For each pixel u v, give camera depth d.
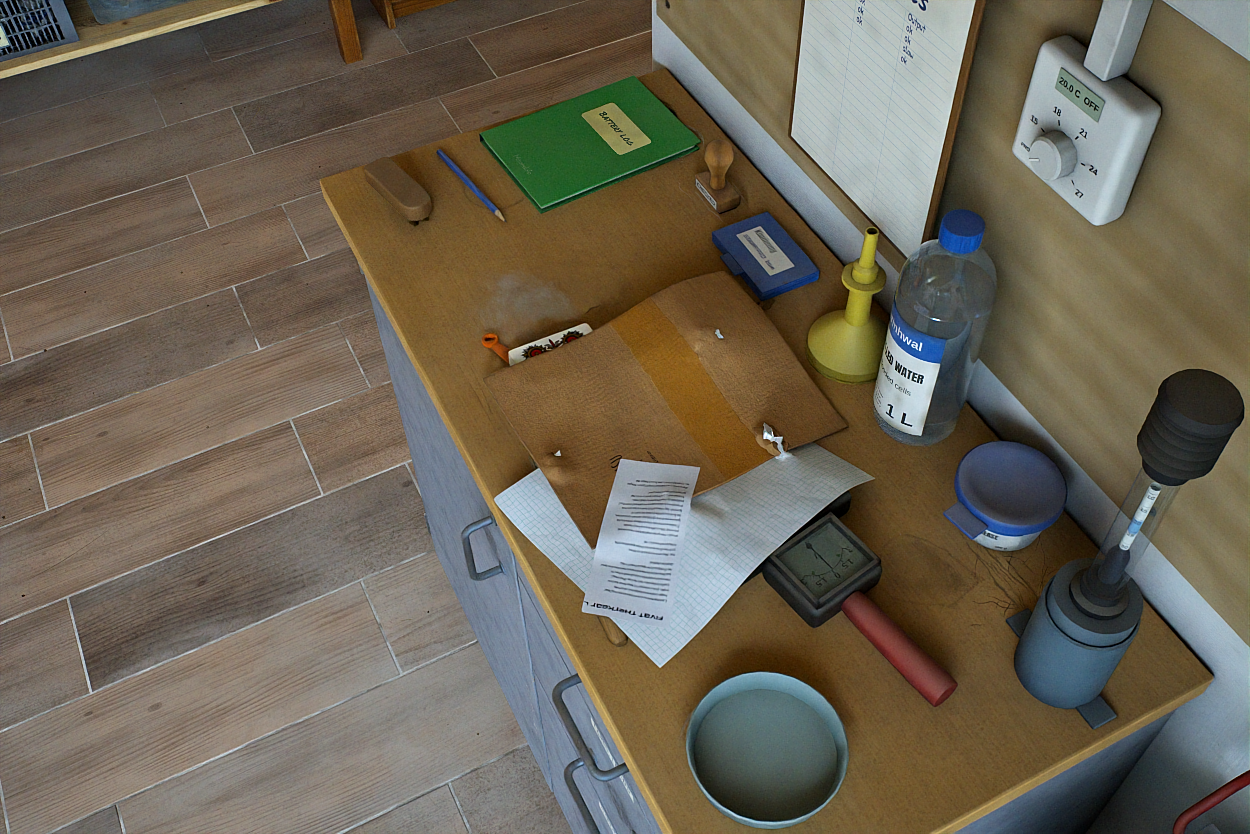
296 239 2.602
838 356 1.183
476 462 1.137
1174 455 0.742
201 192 2.704
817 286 1.275
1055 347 1.005
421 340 1.237
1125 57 0.807
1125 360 0.932
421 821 1.797
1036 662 0.951
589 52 3.012
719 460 1.112
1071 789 1.079
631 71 2.959
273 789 1.832
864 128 1.088
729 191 1.343
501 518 1.098
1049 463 1.057
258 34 3.088
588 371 1.178
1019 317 1.034
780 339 1.192
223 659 1.972
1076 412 1.011
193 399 2.323
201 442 2.256
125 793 1.832
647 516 1.071
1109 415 0.974
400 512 2.148
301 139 2.818
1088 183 0.855
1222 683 0.988
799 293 1.269
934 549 1.068
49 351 2.409
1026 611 1.023
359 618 2.015
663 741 0.960
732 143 1.427
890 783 0.935
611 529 1.067
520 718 1.758
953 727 0.963
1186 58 0.774
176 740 1.885
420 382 1.408
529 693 1.553
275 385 2.341
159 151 2.798
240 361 2.382
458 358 1.220
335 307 2.471
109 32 2.754
